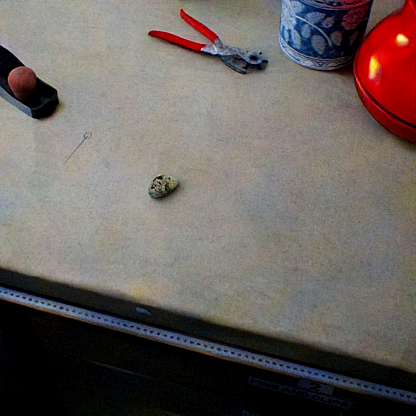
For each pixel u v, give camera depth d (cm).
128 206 103.8
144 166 108.8
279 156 110.6
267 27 131.4
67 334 116.4
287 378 94.1
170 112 116.4
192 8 134.8
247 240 100.3
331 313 92.9
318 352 91.0
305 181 107.5
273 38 129.4
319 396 108.2
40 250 98.5
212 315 92.5
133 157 110.0
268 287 95.3
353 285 95.8
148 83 120.9
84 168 108.3
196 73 122.8
